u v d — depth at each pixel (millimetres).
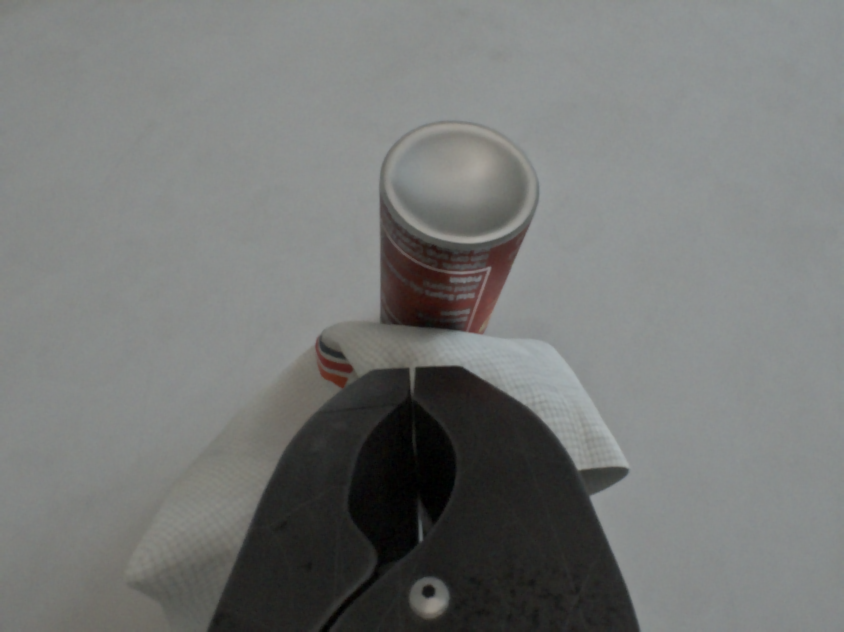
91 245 266
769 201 323
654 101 355
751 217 316
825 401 264
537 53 367
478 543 81
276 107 321
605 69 366
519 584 74
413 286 171
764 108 362
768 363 271
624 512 230
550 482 92
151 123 307
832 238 314
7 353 238
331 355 218
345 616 70
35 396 230
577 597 72
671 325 276
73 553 204
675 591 218
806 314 287
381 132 320
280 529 85
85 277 258
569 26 384
